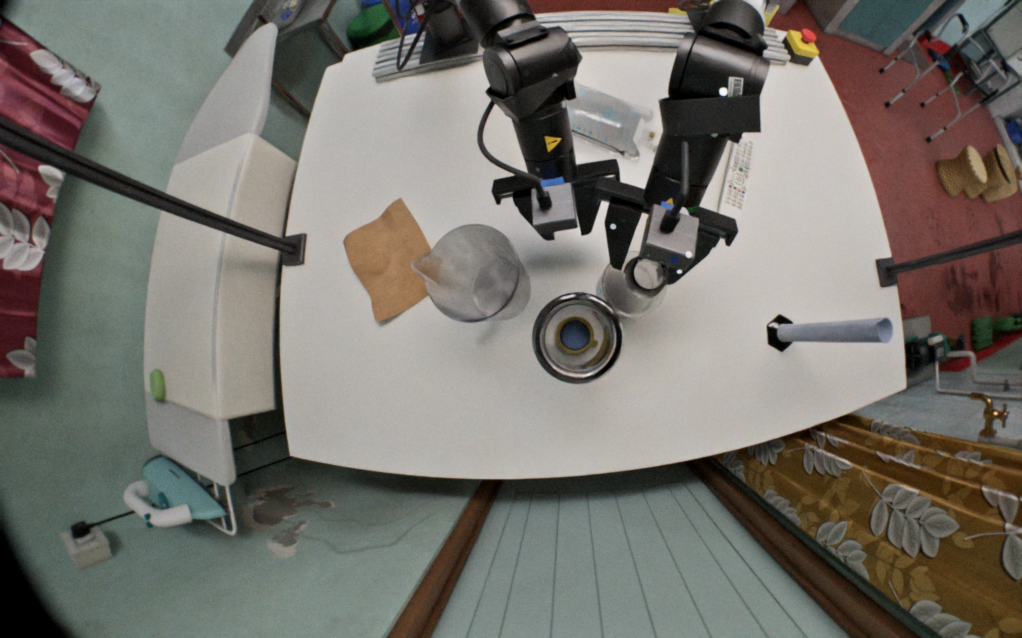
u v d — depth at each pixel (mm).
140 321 377
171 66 385
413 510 674
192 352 351
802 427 453
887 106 1480
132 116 311
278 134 880
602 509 834
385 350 479
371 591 354
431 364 476
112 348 288
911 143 1448
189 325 360
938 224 1337
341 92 581
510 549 638
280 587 282
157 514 192
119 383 291
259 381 447
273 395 477
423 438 453
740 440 452
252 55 482
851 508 341
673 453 451
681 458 449
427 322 488
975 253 284
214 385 344
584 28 568
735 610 363
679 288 499
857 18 1388
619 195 302
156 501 234
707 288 499
